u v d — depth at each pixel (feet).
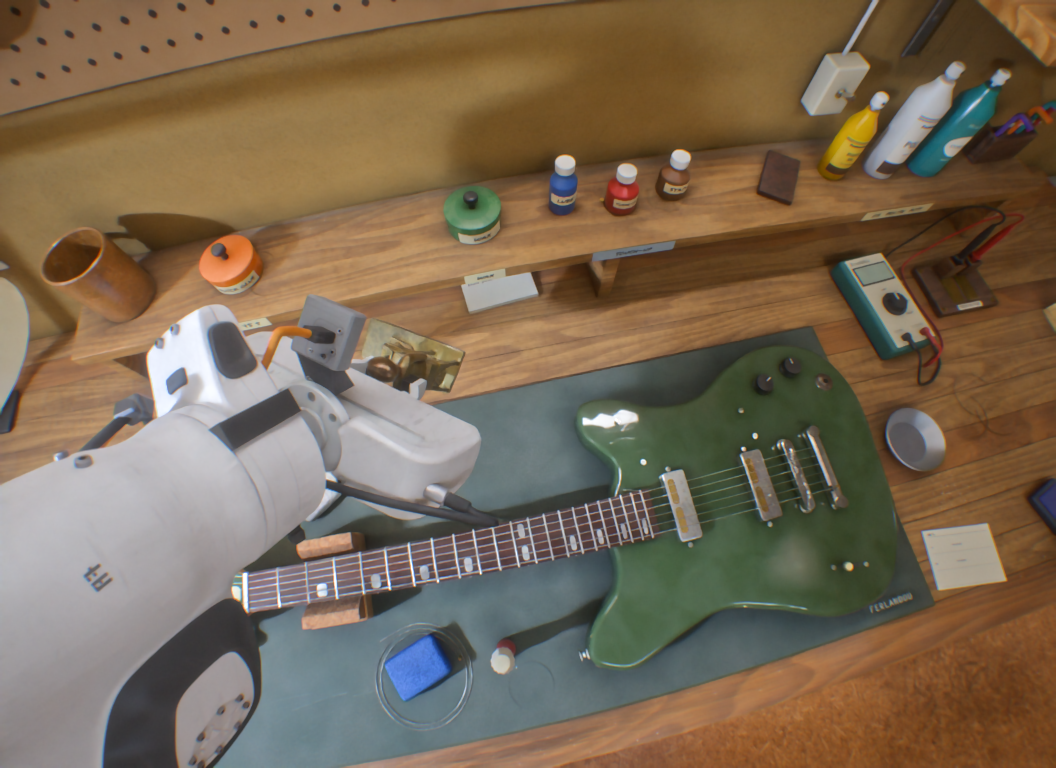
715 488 1.766
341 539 1.705
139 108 1.392
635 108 1.842
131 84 1.319
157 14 1.119
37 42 1.092
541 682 1.645
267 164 1.718
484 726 1.589
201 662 0.595
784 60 1.730
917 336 2.062
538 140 1.907
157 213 1.785
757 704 1.614
